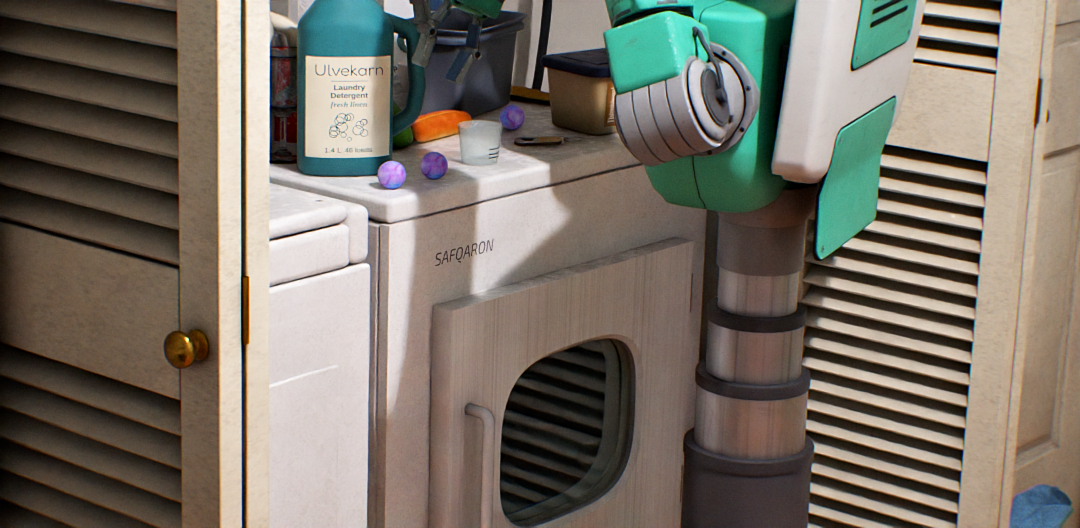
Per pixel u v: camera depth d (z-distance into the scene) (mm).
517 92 3507
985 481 3114
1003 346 3057
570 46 3621
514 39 3402
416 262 2887
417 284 2897
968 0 3018
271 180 2961
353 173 2945
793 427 2781
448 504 2975
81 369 2080
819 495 3296
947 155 3101
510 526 3088
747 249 2724
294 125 3126
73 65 2010
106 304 2009
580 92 3233
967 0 3018
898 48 2734
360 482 2887
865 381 3208
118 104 1948
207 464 1962
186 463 1979
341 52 2899
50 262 2048
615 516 3276
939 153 3066
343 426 2841
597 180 3146
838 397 3266
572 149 3153
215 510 1966
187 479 1982
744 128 2525
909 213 3112
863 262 3185
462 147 3144
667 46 2420
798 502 2804
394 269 2858
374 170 2952
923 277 3125
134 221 1993
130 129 1959
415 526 2989
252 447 1979
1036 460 3962
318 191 2907
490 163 3050
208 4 1853
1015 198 3004
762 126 2557
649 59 2429
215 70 1862
